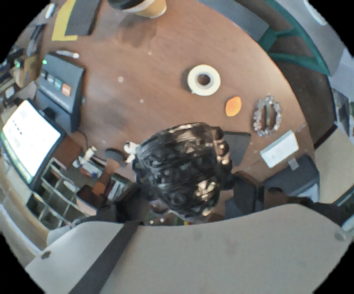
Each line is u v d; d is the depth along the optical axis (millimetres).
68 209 938
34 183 138
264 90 186
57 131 220
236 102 212
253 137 264
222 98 221
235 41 139
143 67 200
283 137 236
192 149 72
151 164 77
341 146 539
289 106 187
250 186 65
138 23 133
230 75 186
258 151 288
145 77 214
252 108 219
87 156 386
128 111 275
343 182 396
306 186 211
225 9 361
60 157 321
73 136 381
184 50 169
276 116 203
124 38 155
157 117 276
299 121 199
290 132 220
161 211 92
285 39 458
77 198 228
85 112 292
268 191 57
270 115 216
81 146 406
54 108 233
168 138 70
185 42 158
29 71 118
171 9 111
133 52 178
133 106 264
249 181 71
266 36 460
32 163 147
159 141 72
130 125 303
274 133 242
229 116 243
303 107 827
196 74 183
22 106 138
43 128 192
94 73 209
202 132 77
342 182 413
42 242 1122
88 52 169
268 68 153
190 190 71
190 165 70
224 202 507
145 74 210
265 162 309
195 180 70
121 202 66
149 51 176
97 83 228
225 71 183
